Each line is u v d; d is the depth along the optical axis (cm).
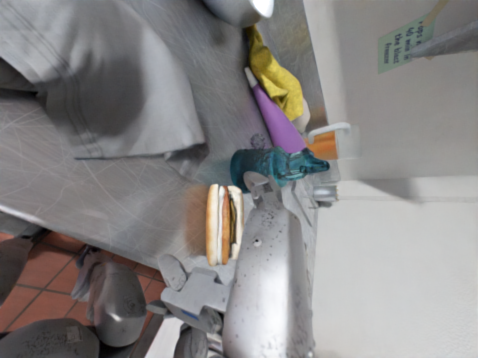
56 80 9.3
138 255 14.2
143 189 15.1
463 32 34.4
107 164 13.1
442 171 58.9
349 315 49.5
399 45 39.7
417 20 35.8
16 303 56.8
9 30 8.4
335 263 60.6
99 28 11.6
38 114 10.4
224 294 8.8
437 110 46.3
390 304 46.5
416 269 48.2
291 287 6.4
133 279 38.5
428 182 61.4
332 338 48.3
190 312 8.6
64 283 66.2
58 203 10.8
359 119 56.7
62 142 11.2
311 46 44.9
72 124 11.5
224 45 27.6
